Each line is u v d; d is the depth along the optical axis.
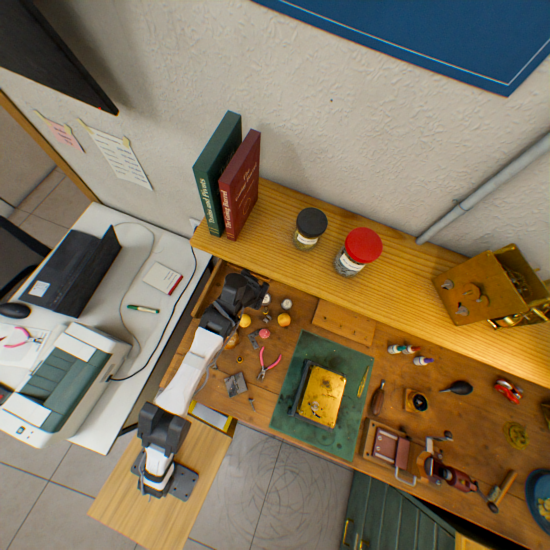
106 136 0.797
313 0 0.363
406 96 0.420
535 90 0.367
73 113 0.766
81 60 0.596
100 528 1.427
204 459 0.813
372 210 0.665
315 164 0.602
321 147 0.557
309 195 0.701
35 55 0.483
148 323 1.107
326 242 0.652
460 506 0.863
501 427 0.962
